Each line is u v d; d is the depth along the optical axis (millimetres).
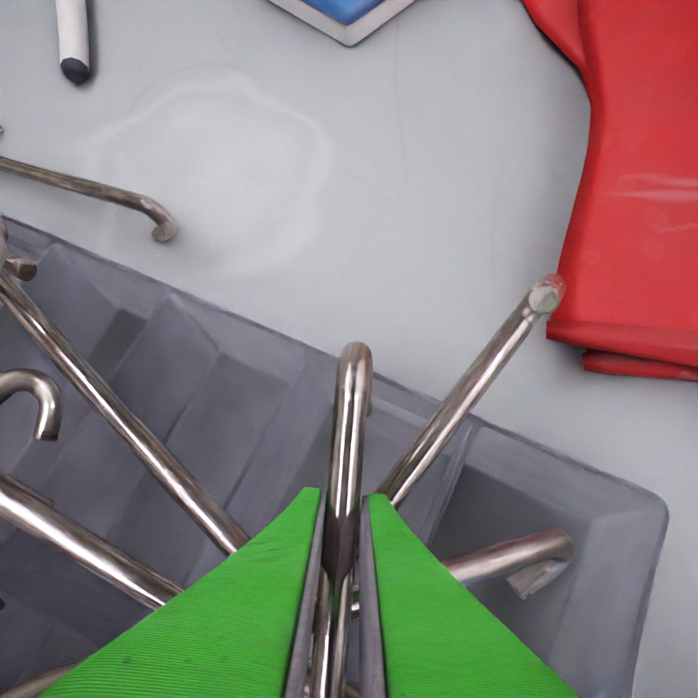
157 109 230
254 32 243
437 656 50
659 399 160
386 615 58
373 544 78
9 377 128
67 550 96
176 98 231
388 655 51
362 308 182
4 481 101
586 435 158
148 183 213
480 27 230
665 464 152
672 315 150
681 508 147
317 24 234
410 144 207
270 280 190
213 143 218
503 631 56
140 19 256
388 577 66
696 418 156
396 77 222
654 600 139
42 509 99
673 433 156
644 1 201
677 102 181
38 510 98
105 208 211
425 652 51
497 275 182
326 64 230
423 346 174
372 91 221
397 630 55
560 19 215
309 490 98
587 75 206
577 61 209
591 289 157
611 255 161
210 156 215
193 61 240
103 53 249
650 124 179
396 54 228
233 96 228
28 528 97
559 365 167
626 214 166
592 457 156
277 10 248
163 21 254
